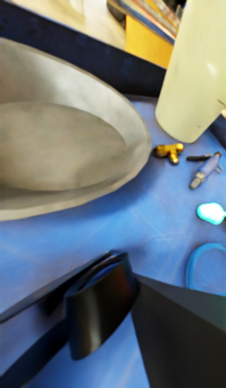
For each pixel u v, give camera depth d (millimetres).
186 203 142
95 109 109
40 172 70
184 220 129
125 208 100
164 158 158
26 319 53
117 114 112
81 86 97
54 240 69
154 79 187
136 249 90
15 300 54
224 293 105
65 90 94
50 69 84
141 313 51
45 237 68
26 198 53
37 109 85
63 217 76
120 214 95
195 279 105
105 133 108
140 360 66
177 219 124
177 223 122
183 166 174
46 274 62
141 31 799
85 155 89
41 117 84
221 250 139
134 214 102
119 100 106
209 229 144
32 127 78
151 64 163
